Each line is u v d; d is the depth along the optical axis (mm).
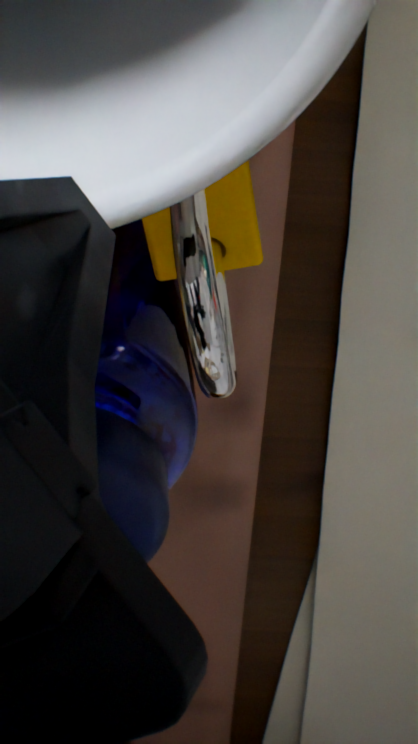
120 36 254
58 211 208
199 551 462
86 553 142
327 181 384
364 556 463
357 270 397
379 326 409
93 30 258
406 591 474
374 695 504
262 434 435
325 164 381
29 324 196
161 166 224
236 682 503
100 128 237
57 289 204
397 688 503
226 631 485
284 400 428
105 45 254
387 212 386
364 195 383
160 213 291
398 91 365
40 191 206
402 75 362
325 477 442
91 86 246
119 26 256
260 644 491
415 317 407
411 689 503
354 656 492
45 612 136
